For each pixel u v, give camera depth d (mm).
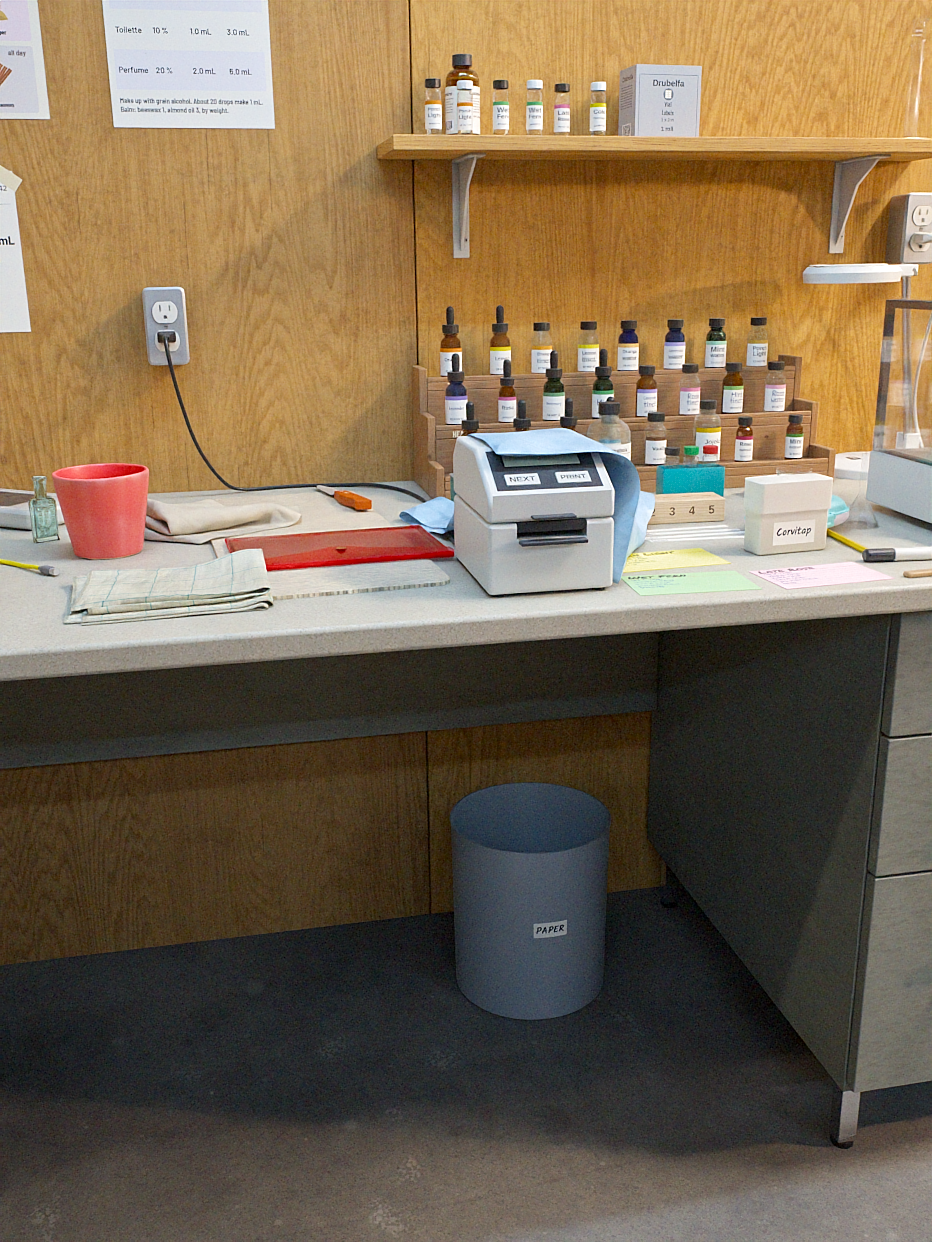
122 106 1608
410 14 1650
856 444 1974
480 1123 1563
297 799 1953
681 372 1800
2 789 1848
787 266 1862
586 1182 1461
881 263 1892
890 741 1291
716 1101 1598
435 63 1673
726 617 1179
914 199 1821
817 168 1827
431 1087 1633
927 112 1837
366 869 2016
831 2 1760
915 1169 1475
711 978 1872
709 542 1407
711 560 1320
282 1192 1452
